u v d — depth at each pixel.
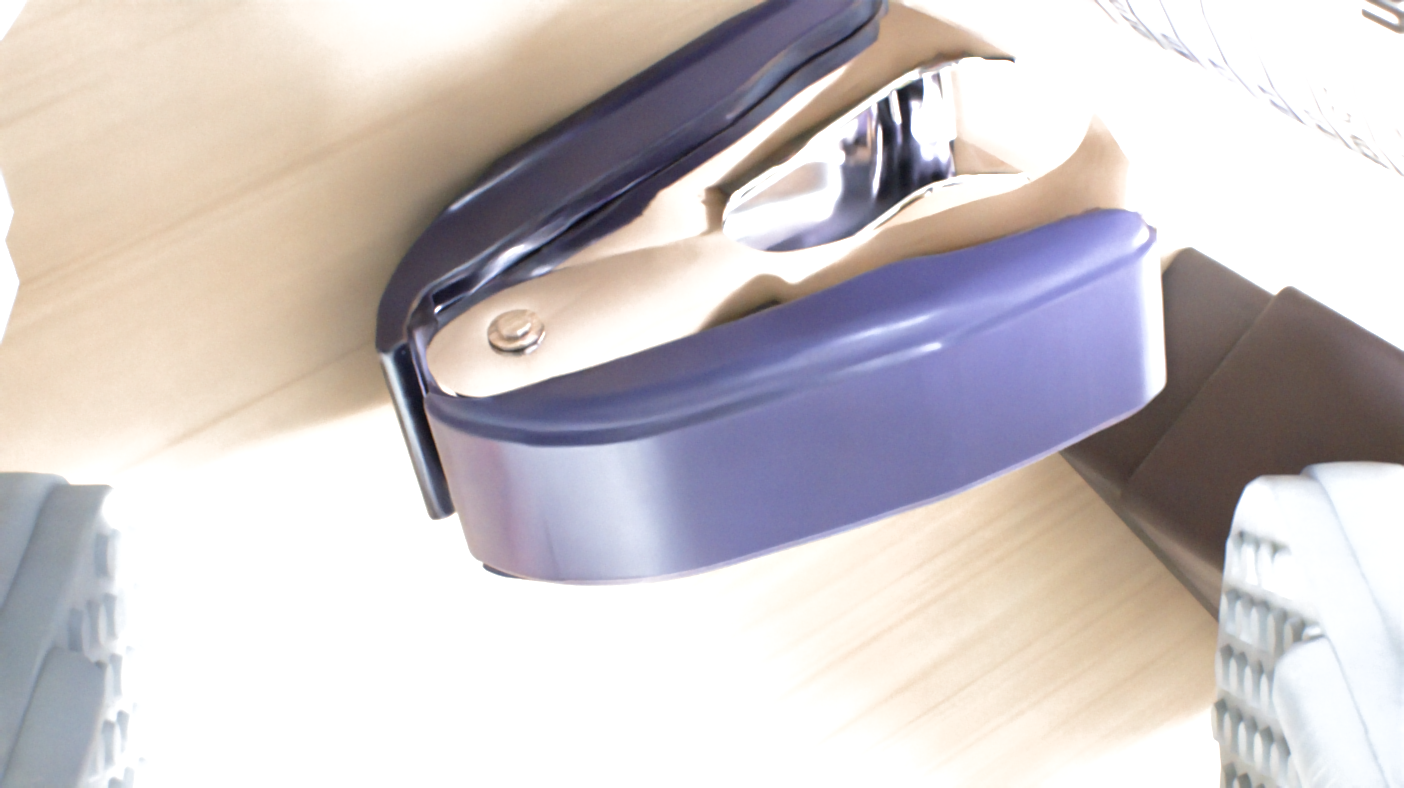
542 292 0.216
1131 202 0.213
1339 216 0.310
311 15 0.208
